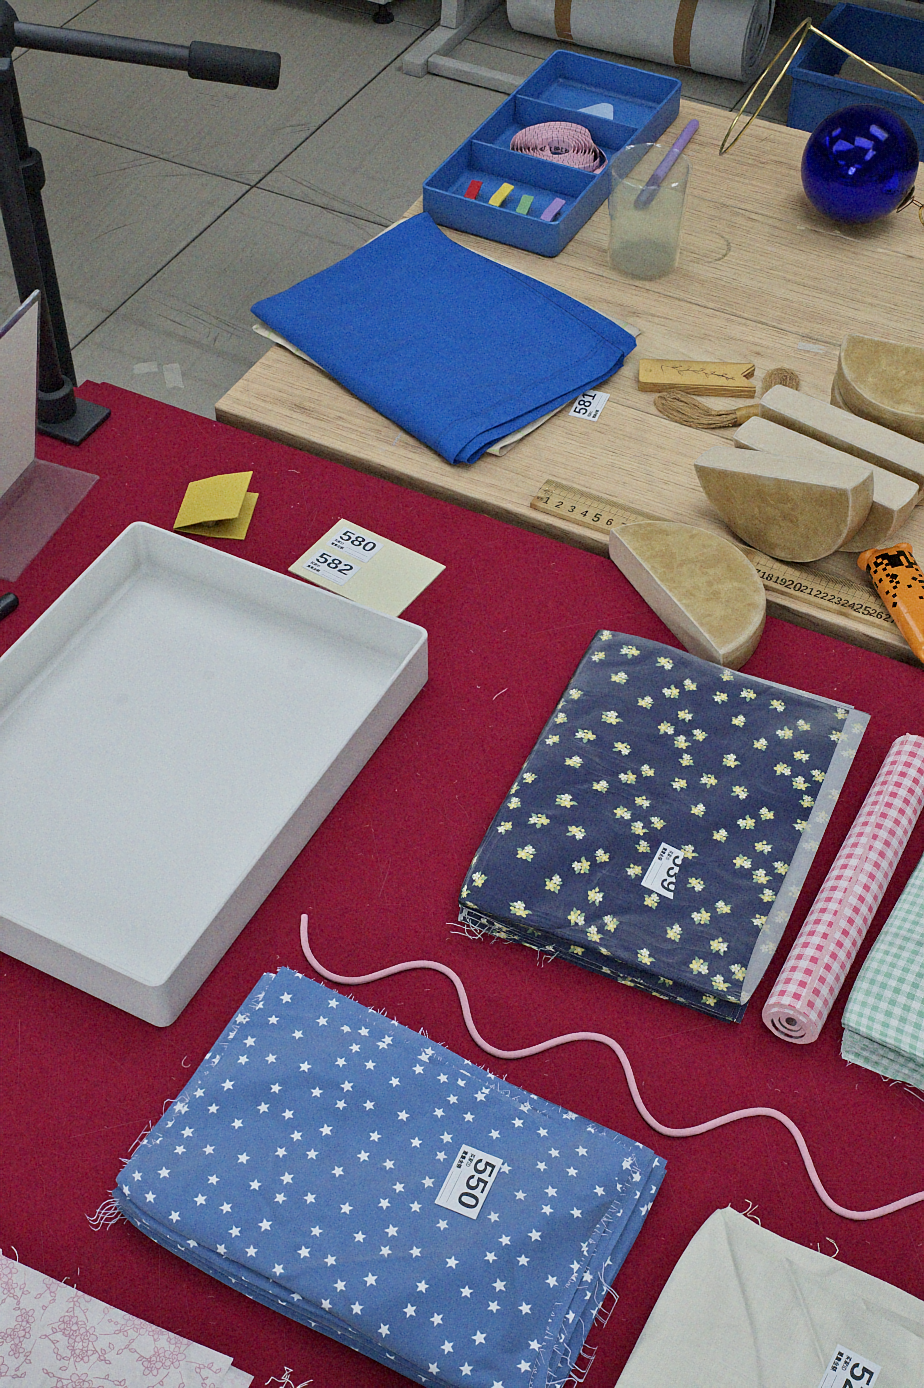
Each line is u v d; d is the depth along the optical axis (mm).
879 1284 895
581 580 1272
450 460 1351
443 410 1371
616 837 1078
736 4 3130
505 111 1657
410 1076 958
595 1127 940
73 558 1285
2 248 2888
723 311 1494
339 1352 898
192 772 1146
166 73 3264
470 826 1122
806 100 3033
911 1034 989
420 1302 873
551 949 1052
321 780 1094
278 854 1074
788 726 1146
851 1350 864
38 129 3133
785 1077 1003
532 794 1103
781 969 1052
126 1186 920
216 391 2643
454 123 3151
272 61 1205
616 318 1482
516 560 1285
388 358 1419
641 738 1135
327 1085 953
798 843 1081
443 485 1345
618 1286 921
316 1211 905
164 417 1392
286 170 3048
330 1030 978
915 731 1177
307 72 3268
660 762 1124
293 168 3052
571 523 1316
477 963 1054
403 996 1038
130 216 2951
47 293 1866
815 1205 952
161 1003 1003
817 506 1222
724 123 1693
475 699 1195
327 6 3436
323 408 1405
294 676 1203
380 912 1078
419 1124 938
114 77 3254
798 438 1276
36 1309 897
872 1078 1003
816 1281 893
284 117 3162
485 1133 935
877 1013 1000
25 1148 973
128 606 1247
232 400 1412
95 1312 899
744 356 1452
